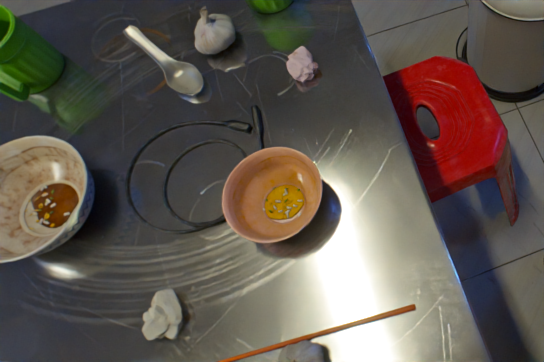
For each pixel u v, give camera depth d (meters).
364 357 0.585
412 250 0.632
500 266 1.356
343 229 0.643
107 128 0.701
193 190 0.665
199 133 0.697
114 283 0.619
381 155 0.682
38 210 0.646
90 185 0.619
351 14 0.772
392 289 0.614
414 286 0.615
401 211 0.652
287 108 0.711
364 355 0.585
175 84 0.722
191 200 0.659
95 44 0.755
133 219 0.650
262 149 0.626
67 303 0.610
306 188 0.650
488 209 1.415
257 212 0.638
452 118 1.035
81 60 0.744
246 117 0.706
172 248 0.635
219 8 0.779
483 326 1.296
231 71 0.735
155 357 0.586
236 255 0.631
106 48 0.752
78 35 0.762
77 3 0.784
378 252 0.631
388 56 1.613
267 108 0.711
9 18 0.687
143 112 0.710
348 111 0.708
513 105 1.542
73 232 0.610
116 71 0.736
